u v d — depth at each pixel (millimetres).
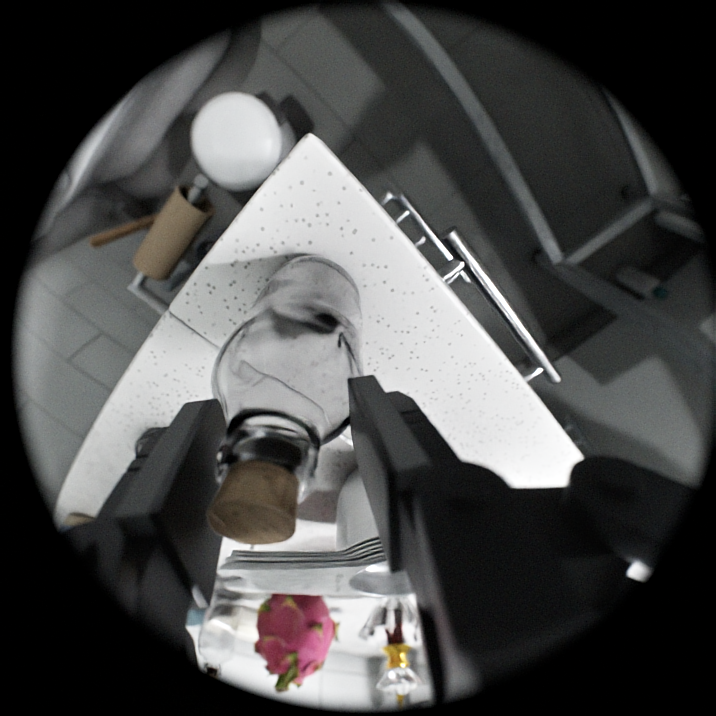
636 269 962
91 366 482
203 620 257
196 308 136
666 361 802
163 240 300
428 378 161
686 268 896
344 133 790
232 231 119
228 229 119
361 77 718
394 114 768
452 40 668
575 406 944
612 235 818
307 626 237
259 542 53
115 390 159
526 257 990
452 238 174
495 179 862
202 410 62
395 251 126
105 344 526
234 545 252
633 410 801
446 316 143
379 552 147
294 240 122
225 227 907
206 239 801
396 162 834
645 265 1008
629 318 619
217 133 553
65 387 426
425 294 136
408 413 64
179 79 579
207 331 142
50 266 505
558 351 1111
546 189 876
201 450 55
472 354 154
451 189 876
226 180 613
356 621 379
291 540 248
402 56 692
